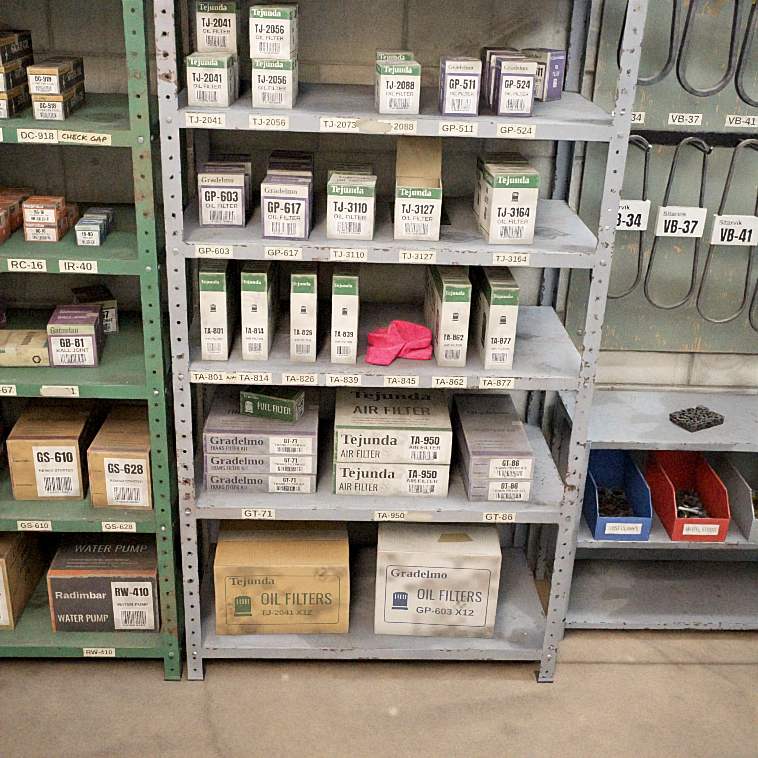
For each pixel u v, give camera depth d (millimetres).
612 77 2334
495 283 2118
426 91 2253
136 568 2410
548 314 2508
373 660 2542
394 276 2536
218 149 2389
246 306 2117
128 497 2287
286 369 2130
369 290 2549
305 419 2337
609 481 2750
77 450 2275
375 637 2471
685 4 2273
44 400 2443
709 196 2461
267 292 2113
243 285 2098
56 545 2781
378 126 1913
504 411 2488
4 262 1997
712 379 2689
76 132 1897
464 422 2423
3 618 2429
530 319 2470
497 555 2382
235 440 2261
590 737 2325
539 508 2299
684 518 2504
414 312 2484
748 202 2471
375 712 2372
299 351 2160
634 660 2582
